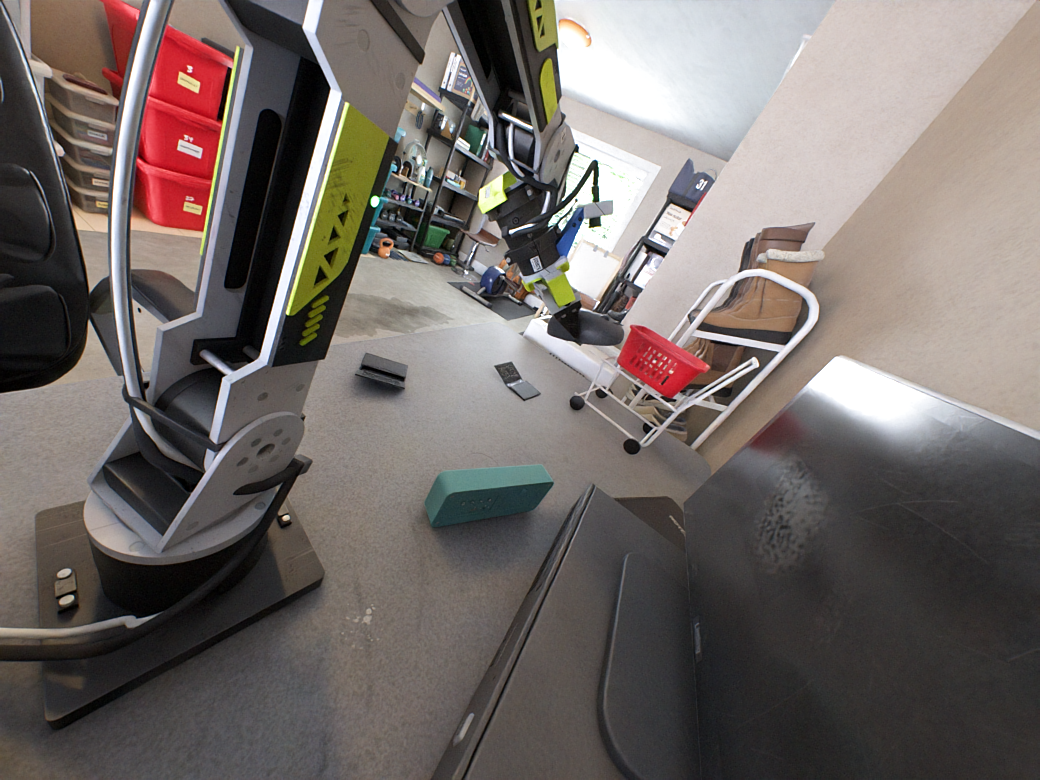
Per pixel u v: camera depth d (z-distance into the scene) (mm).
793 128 1329
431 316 2903
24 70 483
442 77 3796
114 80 1844
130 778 174
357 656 255
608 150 3975
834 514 228
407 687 253
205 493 188
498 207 386
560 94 283
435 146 4268
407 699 248
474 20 244
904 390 240
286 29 126
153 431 186
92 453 288
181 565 197
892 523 189
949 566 154
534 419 675
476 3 228
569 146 360
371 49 137
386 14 133
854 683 159
